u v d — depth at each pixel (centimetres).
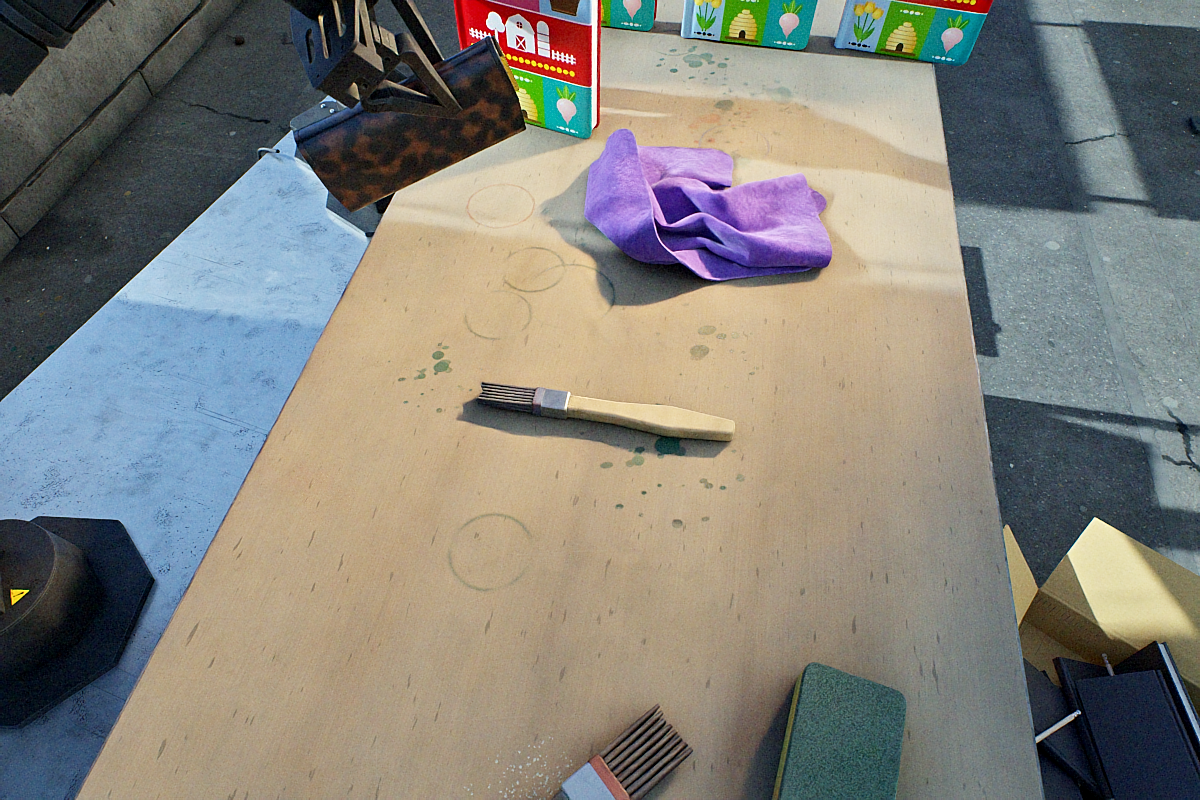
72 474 84.8
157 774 49.3
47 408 90.2
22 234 193.4
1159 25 251.4
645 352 70.2
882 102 93.9
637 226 75.7
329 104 117.9
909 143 88.9
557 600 56.1
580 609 55.7
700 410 66.3
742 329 71.9
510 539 59.0
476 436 64.8
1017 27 251.6
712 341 71.0
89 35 206.0
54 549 70.5
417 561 58.0
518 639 54.4
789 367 69.1
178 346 95.9
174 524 81.1
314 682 52.7
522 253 78.2
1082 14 256.2
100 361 94.5
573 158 87.6
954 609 55.5
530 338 71.3
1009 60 239.9
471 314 73.2
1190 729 106.9
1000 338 171.6
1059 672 119.7
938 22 95.1
